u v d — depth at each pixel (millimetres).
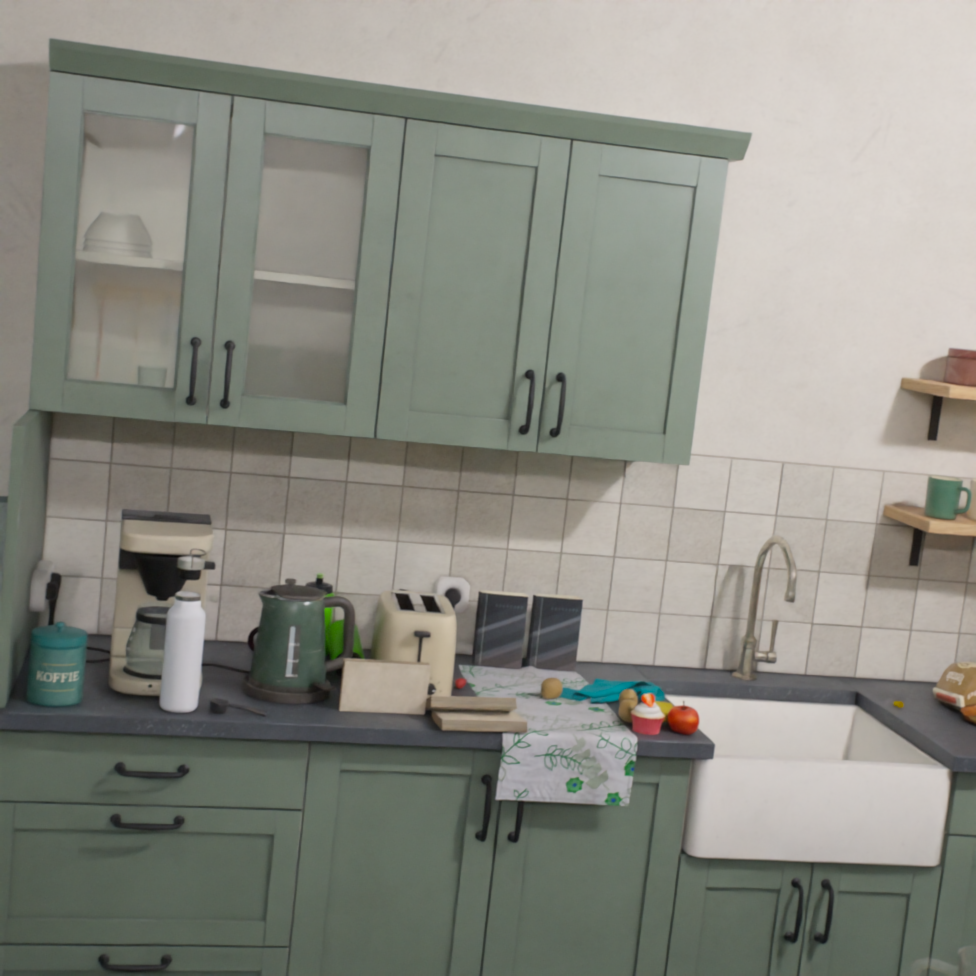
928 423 3806
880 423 3782
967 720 3562
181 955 3049
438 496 3592
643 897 3227
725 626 3778
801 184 3650
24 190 3324
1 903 2965
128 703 3000
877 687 3793
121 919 3018
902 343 3760
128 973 3042
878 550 3824
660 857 3212
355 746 3050
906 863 3298
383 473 3558
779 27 3581
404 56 3430
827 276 3697
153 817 2995
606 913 3217
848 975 3347
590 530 3675
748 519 3747
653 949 3241
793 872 3275
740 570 3764
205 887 3045
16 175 3316
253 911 3071
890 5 3623
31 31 3278
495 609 3551
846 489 3783
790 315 3695
